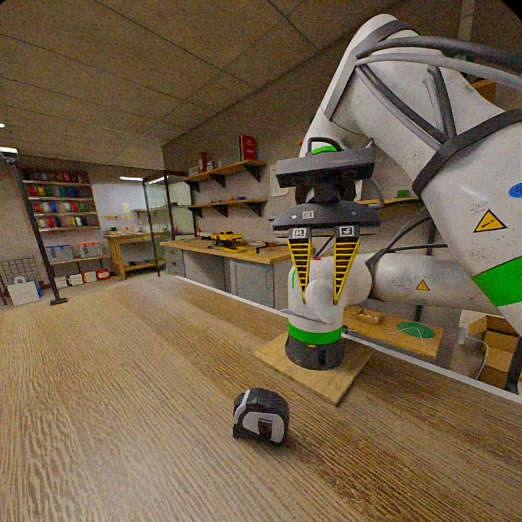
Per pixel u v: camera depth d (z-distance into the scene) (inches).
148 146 135.37
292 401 17.76
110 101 82.86
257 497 11.94
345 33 55.92
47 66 64.39
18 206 147.33
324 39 57.35
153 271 199.98
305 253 11.96
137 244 201.27
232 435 15.24
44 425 16.86
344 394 18.19
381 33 11.24
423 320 57.71
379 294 20.87
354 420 15.93
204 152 101.77
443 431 15.02
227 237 79.47
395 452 13.82
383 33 11.20
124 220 190.80
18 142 123.87
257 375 20.81
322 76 62.32
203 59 62.41
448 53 45.08
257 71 68.34
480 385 18.82
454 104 9.31
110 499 12.27
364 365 21.30
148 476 13.16
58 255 164.41
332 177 11.46
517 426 15.30
